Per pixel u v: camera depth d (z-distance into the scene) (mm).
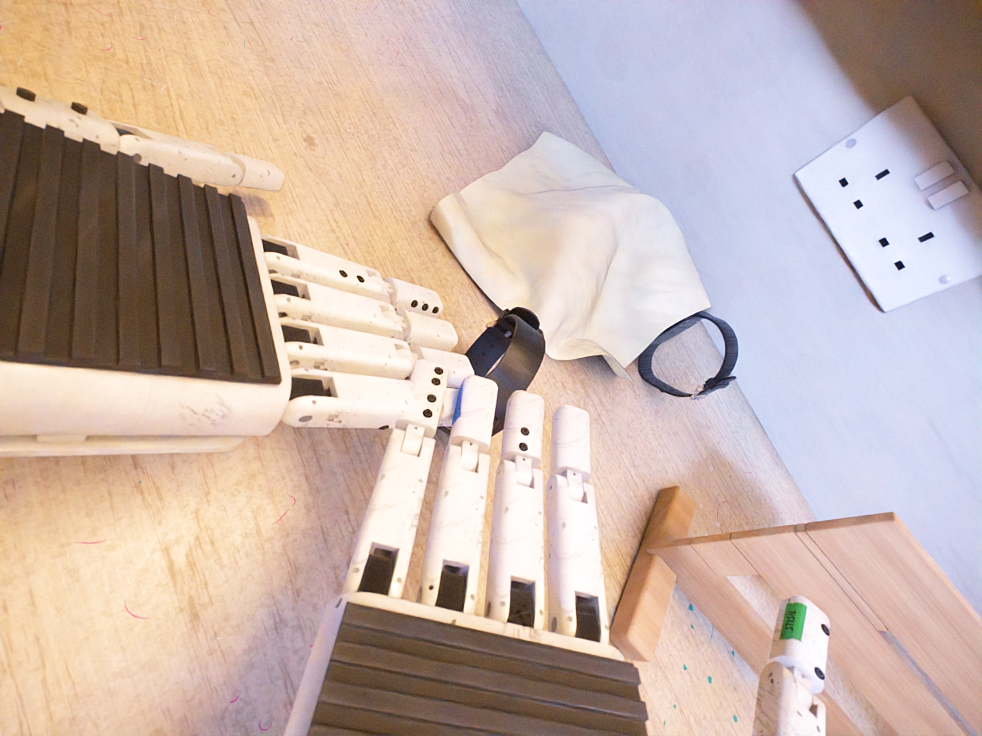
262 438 203
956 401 367
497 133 417
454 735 87
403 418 153
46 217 96
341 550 202
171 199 126
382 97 346
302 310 150
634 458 339
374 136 323
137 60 244
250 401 112
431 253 308
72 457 165
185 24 271
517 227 345
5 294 83
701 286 340
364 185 299
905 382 387
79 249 97
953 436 373
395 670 91
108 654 150
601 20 505
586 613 129
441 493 140
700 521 352
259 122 272
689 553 269
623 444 338
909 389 386
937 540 396
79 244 98
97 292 95
